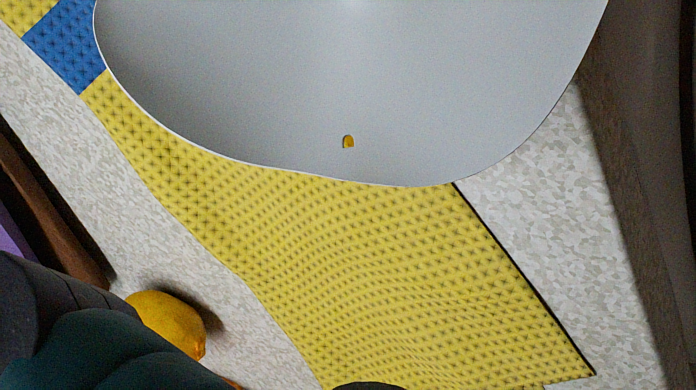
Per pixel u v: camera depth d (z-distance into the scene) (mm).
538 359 409
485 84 276
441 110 282
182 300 543
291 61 303
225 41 304
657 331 372
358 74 294
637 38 542
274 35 303
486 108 276
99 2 297
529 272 376
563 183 334
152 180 439
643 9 550
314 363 497
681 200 616
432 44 284
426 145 283
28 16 402
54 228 520
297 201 415
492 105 275
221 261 461
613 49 510
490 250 376
